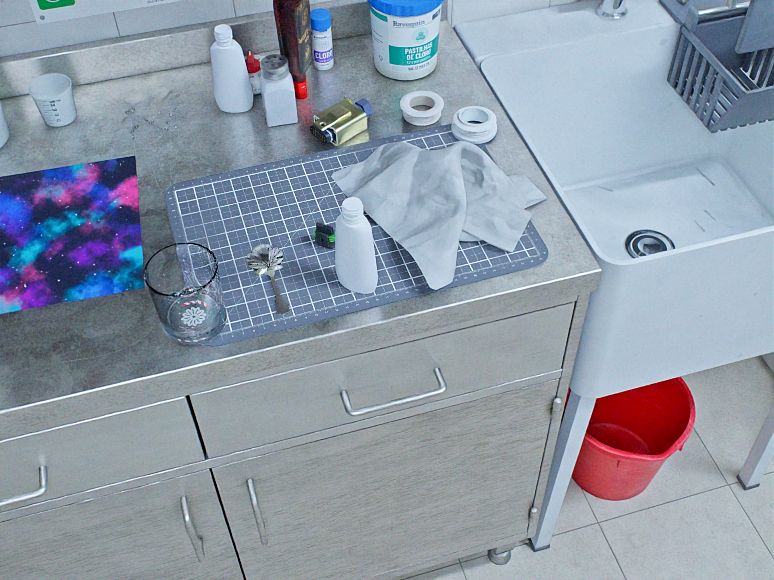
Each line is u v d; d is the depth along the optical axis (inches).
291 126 52.33
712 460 77.77
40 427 41.88
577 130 64.18
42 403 39.84
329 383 45.85
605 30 59.78
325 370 44.97
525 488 60.80
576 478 75.86
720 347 55.88
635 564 71.68
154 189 48.91
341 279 43.57
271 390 44.89
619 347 52.17
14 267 45.16
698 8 60.72
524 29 60.00
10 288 44.23
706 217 65.42
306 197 48.17
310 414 47.35
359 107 51.63
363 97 54.05
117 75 55.55
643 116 65.06
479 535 64.10
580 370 54.43
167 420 44.24
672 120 66.14
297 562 59.09
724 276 49.46
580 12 61.26
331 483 53.05
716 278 49.38
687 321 52.14
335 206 47.67
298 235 46.28
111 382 40.45
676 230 64.59
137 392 41.13
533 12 61.34
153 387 41.20
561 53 59.22
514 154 50.39
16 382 40.53
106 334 42.28
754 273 50.15
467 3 60.10
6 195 48.70
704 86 58.83
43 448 43.06
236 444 47.40
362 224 40.46
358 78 55.32
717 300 51.27
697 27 60.21
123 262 45.27
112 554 51.79
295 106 51.65
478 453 55.49
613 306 48.64
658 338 52.70
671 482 76.43
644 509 74.87
